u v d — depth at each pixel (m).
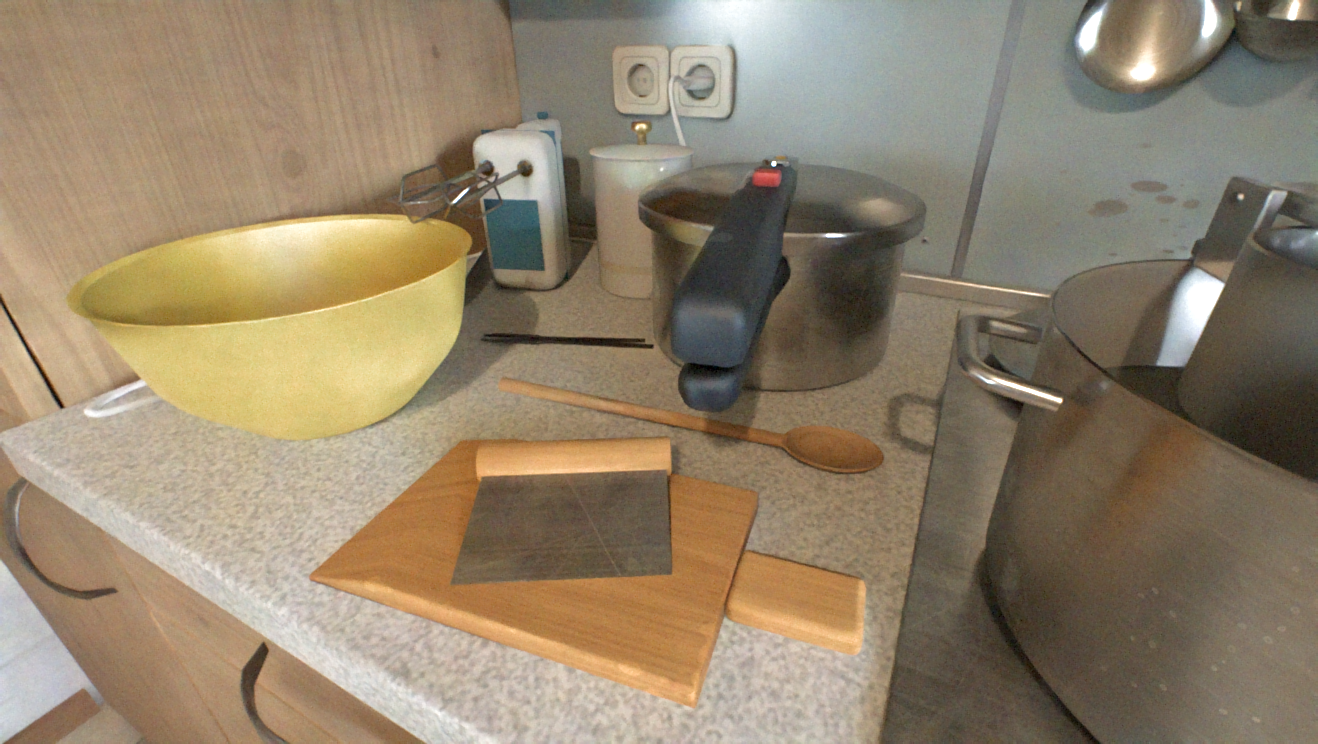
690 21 0.679
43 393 0.448
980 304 0.647
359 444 0.414
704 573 0.295
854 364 0.479
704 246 0.302
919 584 0.301
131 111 0.459
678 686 0.243
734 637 0.278
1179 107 0.520
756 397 0.472
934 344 0.558
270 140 0.553
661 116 0.743
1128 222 0.570
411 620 0.286
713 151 0.731
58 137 0.426
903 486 0.375
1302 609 0.156
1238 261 0.243
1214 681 0.179
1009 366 0.470
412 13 0.656
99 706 1.137
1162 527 0.183
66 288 0.447
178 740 0.813
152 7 0.458
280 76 0.549
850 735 0.238
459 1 0.708
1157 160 0.542
